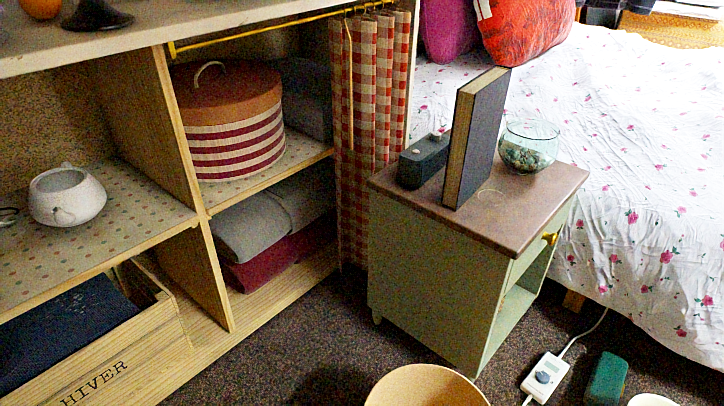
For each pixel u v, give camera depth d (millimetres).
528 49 1620
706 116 1229
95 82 932
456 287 876
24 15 650
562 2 1663
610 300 1054
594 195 1028
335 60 937
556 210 825
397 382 870
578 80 1545
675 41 2668
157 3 726
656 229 948
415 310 1007
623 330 1173
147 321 915
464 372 997
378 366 1077
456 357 981
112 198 906
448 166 777
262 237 1108
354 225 1219
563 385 1040
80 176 877
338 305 1233
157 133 822
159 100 747
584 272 1070
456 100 701
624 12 2777
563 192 870
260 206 1140
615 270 1017
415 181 859
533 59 1748
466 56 1790
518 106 1331
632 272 987
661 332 958
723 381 1053
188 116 859
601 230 1011
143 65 727
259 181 964
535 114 1286
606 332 1167
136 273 1059
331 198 1251
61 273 730
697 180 1033
